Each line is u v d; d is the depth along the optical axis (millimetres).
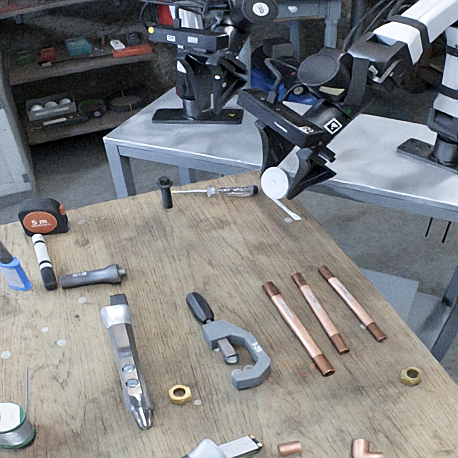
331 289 745
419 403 587
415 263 1857
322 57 641
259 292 744
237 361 651
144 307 727
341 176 1004
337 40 2737
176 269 786
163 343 676
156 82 2578
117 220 883
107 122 2243
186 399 595
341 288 727
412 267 1842
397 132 1141
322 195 2198
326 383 619
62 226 848
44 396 609
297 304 724
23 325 702
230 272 778
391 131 1145
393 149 1082
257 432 569
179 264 794
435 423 563
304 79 647
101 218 889
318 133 619
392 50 667
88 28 2247
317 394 607
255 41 2587
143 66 2493
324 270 757
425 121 2721
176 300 736
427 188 968
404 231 2000
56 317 714
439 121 943
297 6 2057
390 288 1445
